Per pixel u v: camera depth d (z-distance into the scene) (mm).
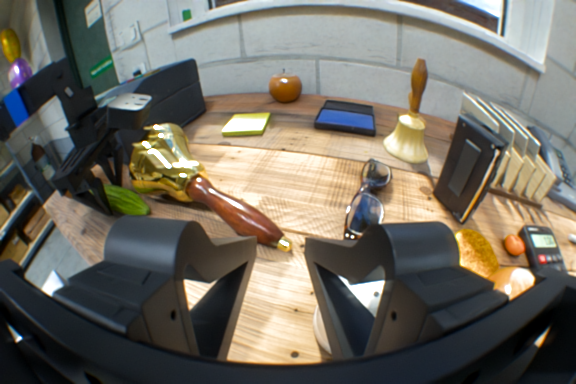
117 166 264
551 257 109
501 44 200
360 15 341
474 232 182
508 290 80
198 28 462
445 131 373
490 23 1435
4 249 810
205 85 606
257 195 270
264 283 188
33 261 1164
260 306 173
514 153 195
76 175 168
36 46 538
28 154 1233
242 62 524
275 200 261
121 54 564
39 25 403
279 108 463
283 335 153
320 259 83
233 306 70
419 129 271
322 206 248
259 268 200
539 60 159
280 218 241
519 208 199
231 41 480
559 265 96
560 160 197
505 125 183
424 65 210
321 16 374
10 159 973
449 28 264
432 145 330
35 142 1304
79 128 169
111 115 168
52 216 283
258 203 260
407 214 227
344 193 260
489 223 195
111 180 274
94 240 233
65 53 722
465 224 203
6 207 897
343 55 433
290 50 464
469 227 198
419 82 228
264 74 535
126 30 470
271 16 405
